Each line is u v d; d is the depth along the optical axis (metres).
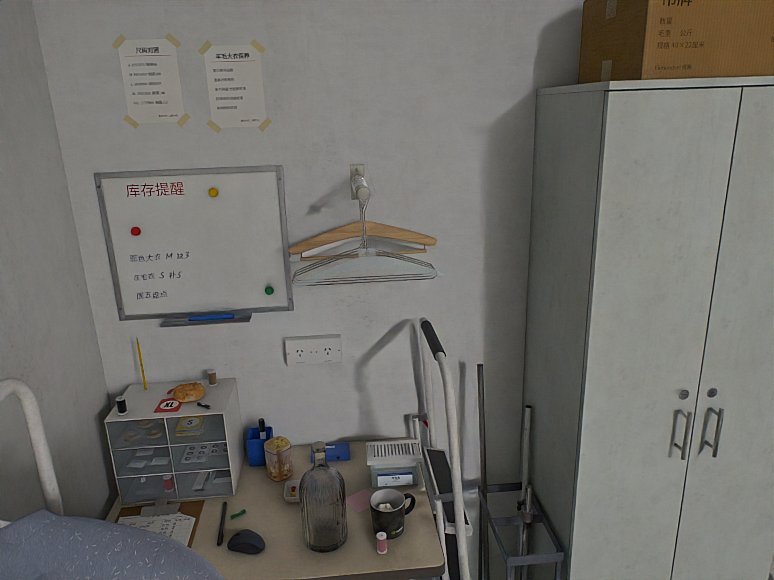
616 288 1.362
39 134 1.478
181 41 1.533
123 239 1.661
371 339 1.832
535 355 1.784
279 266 1.724
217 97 1.581
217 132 1.608
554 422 1.654
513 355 1.893
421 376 1.886
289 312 1.782
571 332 1.495
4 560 0.647
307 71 1.582
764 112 1.269
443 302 1.817
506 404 1.945
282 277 1.735
